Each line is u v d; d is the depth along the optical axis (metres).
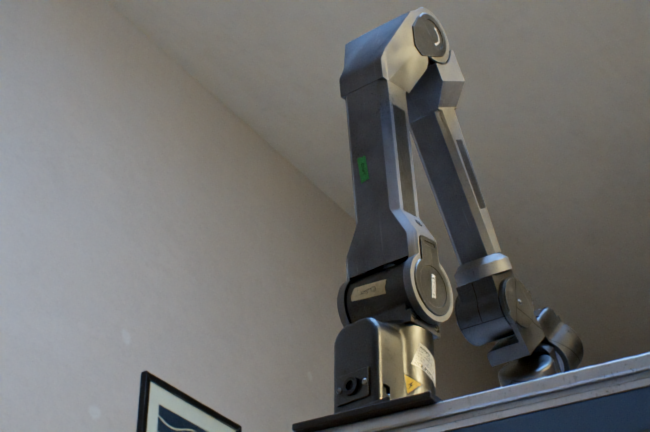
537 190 4.273
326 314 4.082
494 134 4.006
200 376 3.402
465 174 1.309
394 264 1.180
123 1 3.493
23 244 2.941
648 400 0.931
